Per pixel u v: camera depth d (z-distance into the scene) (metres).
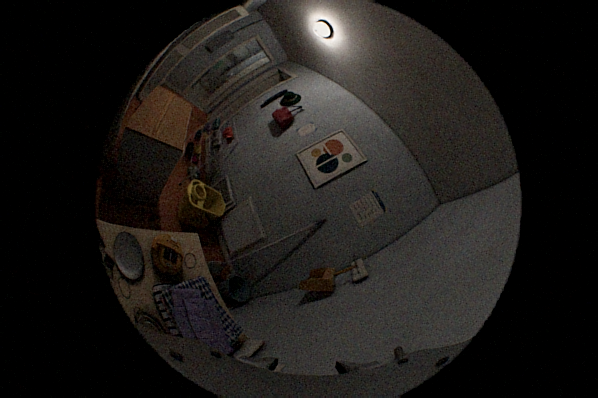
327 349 0.240
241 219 1.454
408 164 1.085
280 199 1.371
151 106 0.244
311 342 0.304
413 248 0.643
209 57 0.901
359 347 0.199
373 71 0.718
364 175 1.194
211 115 2.235
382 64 0.552
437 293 0.205
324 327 0.385
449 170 0.646
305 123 1.443
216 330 0.214
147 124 0.265
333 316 0.448
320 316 0.491
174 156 0.615
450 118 0.376
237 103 2.341
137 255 0.134
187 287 0.244
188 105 0.733
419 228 0.868
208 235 1.395
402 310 0.259
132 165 0.287
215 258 1.317
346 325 0.343
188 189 0.944
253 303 1.064
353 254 1.119
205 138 2.051
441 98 0.338
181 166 1.298
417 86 0.457
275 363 0.050
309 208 1.282
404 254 0.662
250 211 1.424
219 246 1.484
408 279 0.404
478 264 0.116
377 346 0.170
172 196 1.039
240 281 1.262
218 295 0.398
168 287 0.191
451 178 0.655
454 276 0.194
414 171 1.060
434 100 0.411
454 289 0.152
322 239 1.210
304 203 1.301
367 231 1.119
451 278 0.200
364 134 1.245
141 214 0.538
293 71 1.764
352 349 0.202
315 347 0.267
